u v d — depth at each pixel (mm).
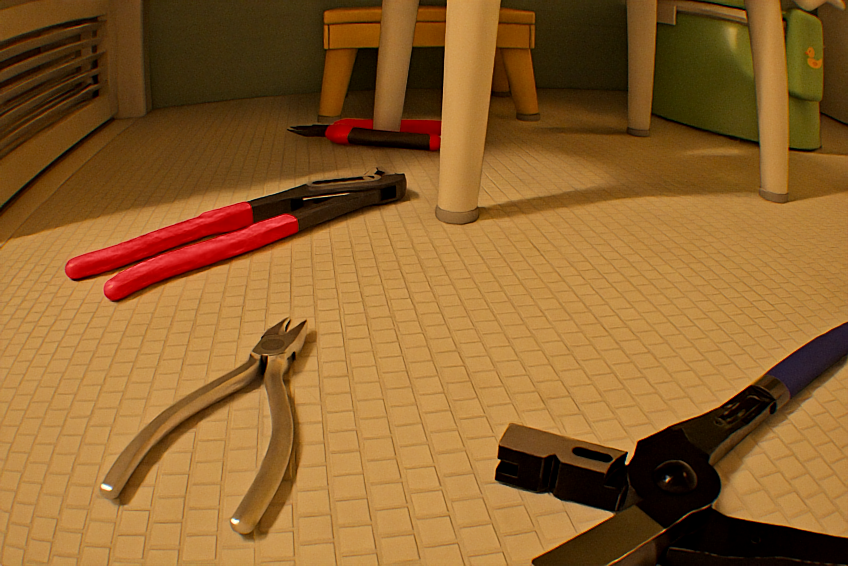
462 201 423
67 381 253
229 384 246
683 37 751
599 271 362
